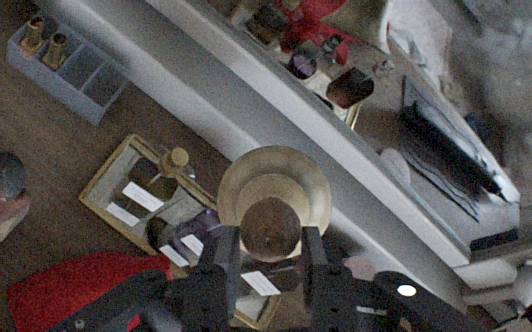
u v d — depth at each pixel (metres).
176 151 0.287
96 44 0.366
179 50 0.375
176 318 0.132
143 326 0.132
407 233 0.479
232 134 0.394
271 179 0.252
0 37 0.325
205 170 0.413
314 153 0.430
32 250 0.300
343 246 0.473
